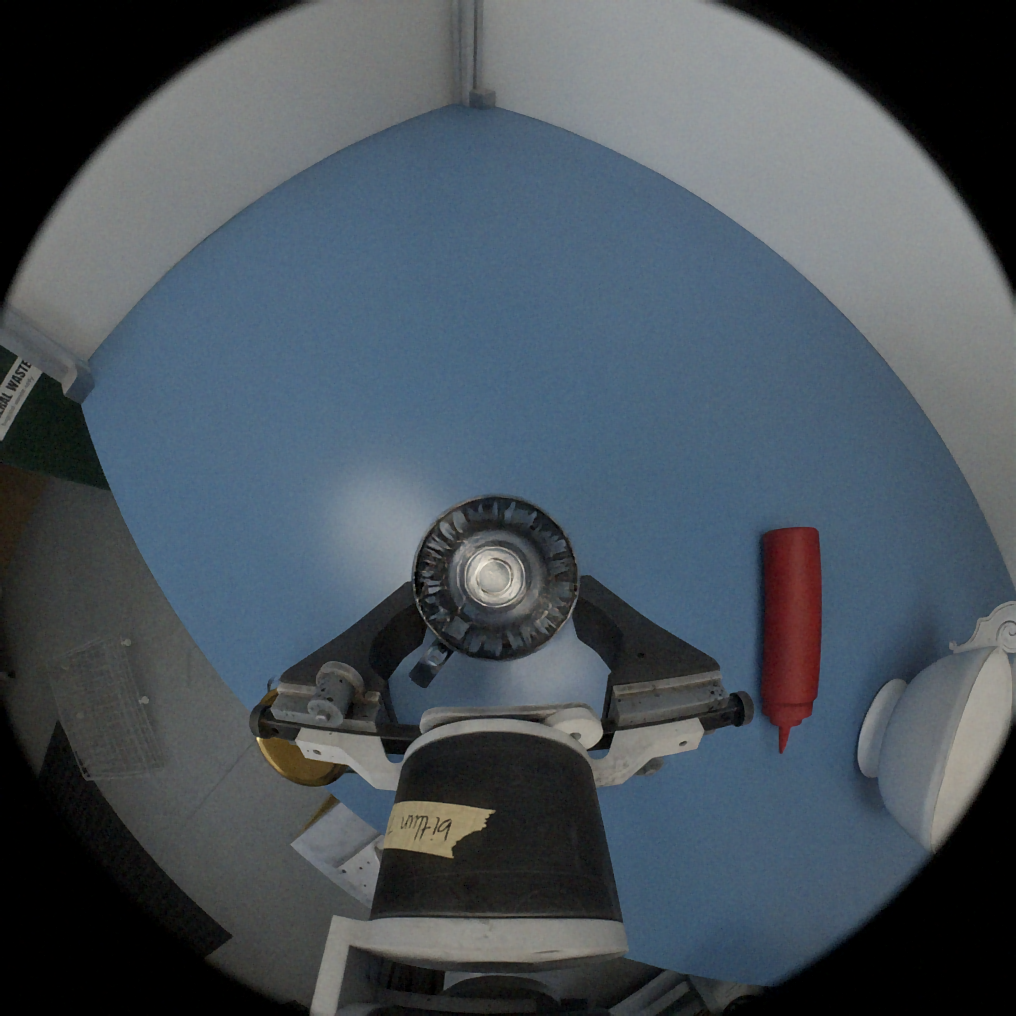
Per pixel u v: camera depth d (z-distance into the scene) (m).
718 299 0.377
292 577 0.281
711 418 0.337
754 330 0.371
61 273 0.203
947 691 0.173
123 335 0.326
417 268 0.357
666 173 0.434
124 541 0.931
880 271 0.307
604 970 0.691
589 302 0.358
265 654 0.265
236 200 0.361
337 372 0.323
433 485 0.305
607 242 0.384
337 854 0.417
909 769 0.170
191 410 0.307
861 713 0.278
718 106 0.284
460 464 0.311
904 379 0.384
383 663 0.147
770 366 0.361
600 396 0.333
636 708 0.105
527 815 0.060
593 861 0.054
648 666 0.120
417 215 0.379
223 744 0.826
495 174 0.409
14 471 0.920
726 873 0.235
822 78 0.159
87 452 0.675
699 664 0.117
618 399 0.333
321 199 0.386
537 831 0.057
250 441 0.304
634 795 0.257
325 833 0.425
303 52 0.228
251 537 0.285
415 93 0.409
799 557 0.258
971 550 0.338
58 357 0.249
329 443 0.308
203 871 0.680
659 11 0.194
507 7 0.267
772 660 0.259
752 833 0.247
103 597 0.876
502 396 0.326
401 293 0.348
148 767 0.758
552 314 0.351
